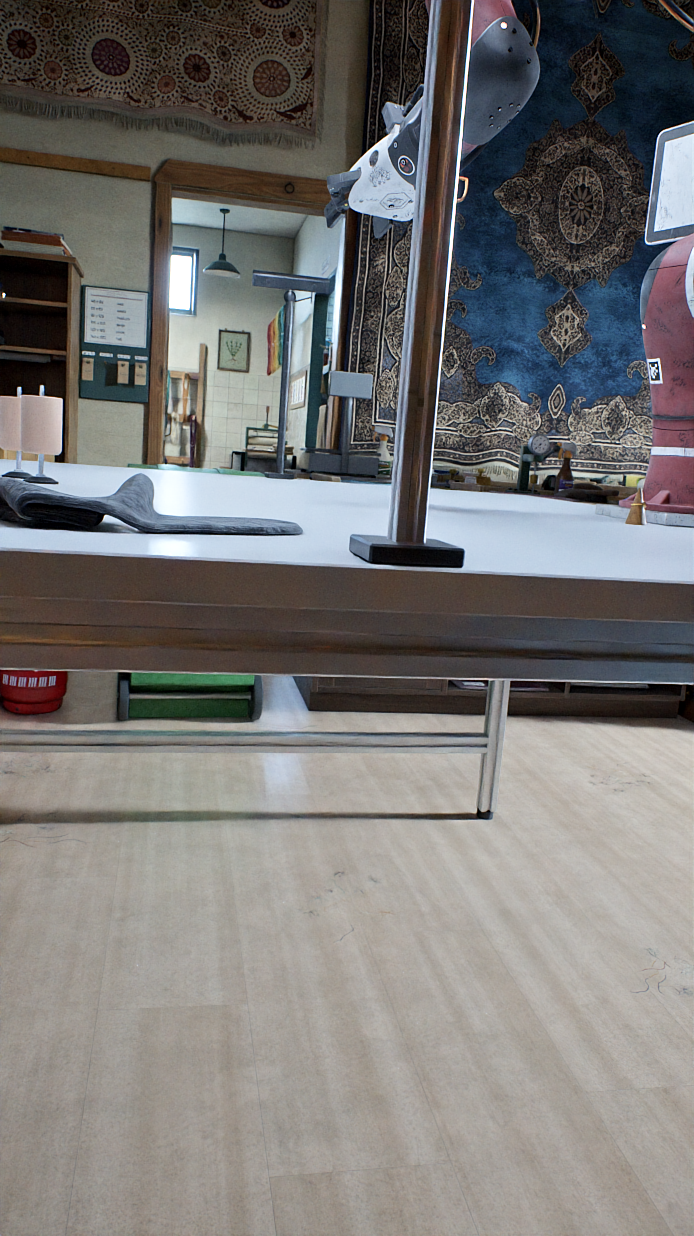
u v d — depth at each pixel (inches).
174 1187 43.78
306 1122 48.69
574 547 30.19
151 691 117.25
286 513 36.17
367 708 128.03
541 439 141.38
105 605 20.01
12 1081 50.09
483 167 209.38
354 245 208.92
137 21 191.01
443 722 126.00
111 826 84.01
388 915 71.47
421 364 21.43
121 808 88.28
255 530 25.79
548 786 103.55
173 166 198.74
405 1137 48.15
